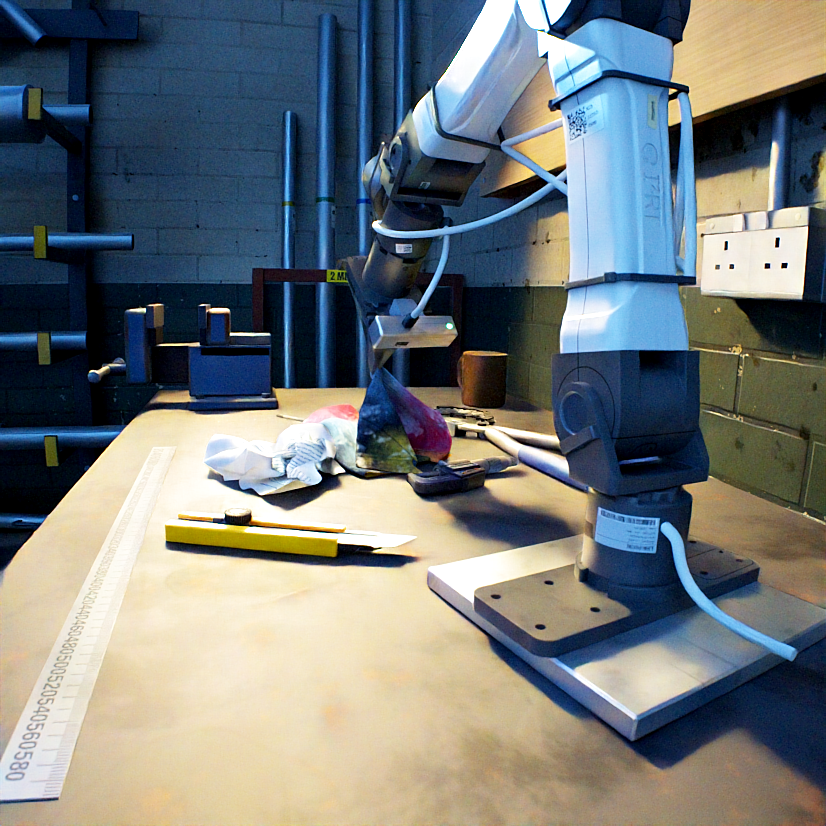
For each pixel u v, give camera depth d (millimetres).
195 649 337
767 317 637
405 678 320
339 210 1836
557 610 346
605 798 236
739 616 356
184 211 1726
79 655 319
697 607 369
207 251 1764
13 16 1350
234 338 1061
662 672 301
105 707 280
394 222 626
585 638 325
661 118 356
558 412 382
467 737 275
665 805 230
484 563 433
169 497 592
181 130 1680
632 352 346
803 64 488
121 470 674
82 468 1730
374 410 728
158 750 254
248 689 304
